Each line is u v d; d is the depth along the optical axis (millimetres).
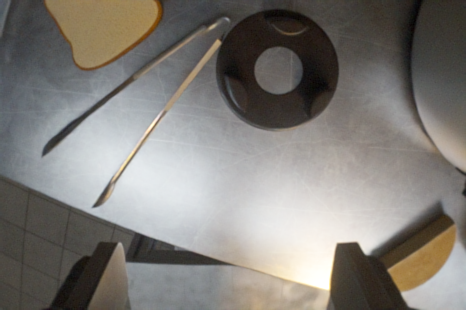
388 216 440
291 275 463
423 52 332
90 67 370
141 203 430
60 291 93
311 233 444
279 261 456
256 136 408
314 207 434
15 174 419
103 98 371
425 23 328
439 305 493
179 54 381
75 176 420
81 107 396
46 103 393
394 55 381
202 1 364
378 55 381
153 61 361
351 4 365
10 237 1471
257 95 392
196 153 413
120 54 367
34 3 358
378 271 104
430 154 416
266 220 438
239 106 361
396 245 453
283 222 439
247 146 411
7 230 1460
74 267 105
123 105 396
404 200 434
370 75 388
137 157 413
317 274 463
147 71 385
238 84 353
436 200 435
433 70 315
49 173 419
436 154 416
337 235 446
